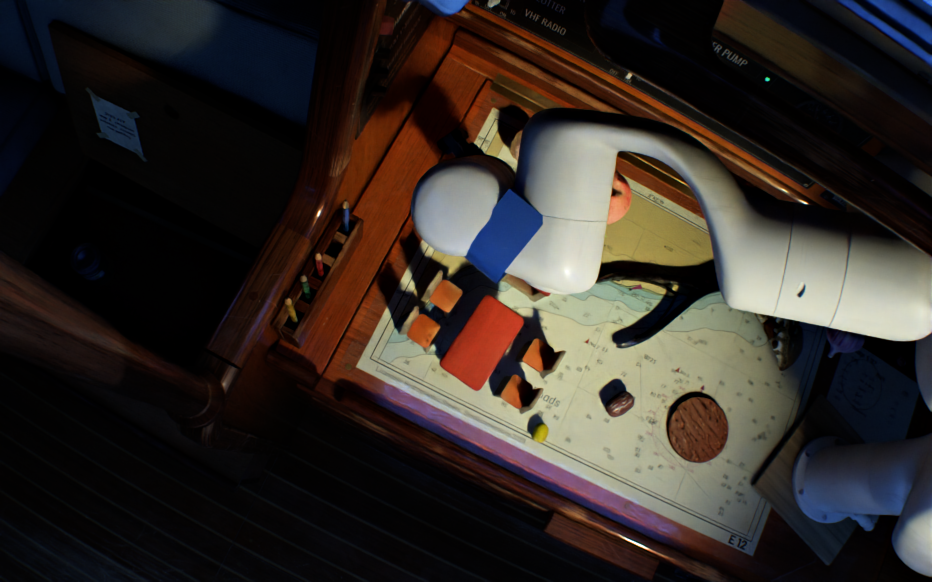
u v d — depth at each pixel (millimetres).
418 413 921
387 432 1026
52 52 1212
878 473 802
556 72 876
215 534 1614
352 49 575
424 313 951
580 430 947
